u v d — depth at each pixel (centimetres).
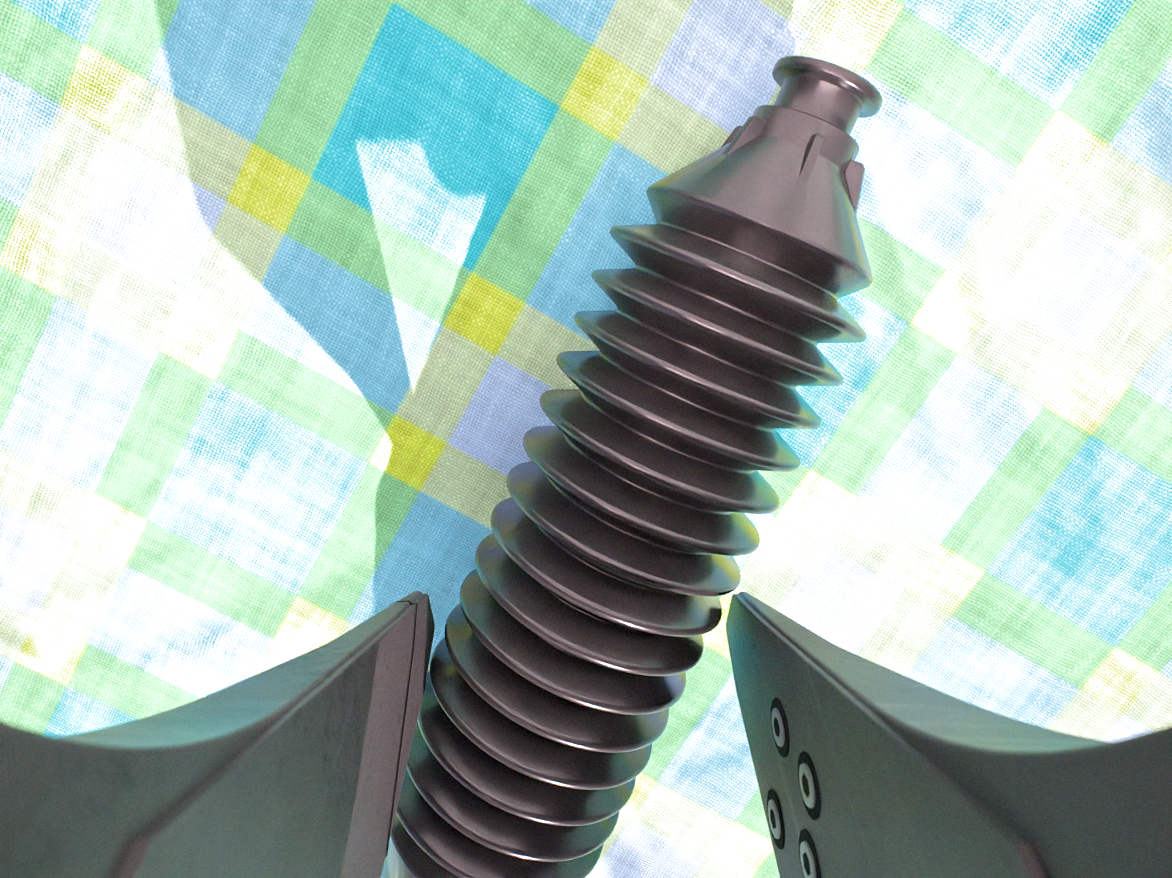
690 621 12.9
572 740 12.7
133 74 14.7
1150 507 16.6
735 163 11.7
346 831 10.2
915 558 16.9
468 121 14.8
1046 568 17.0
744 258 11.4
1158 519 16.7
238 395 16.1
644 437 12.2
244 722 7.6
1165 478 16.5
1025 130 14.8
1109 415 16.2
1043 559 16.9
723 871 18.9
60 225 15.3
